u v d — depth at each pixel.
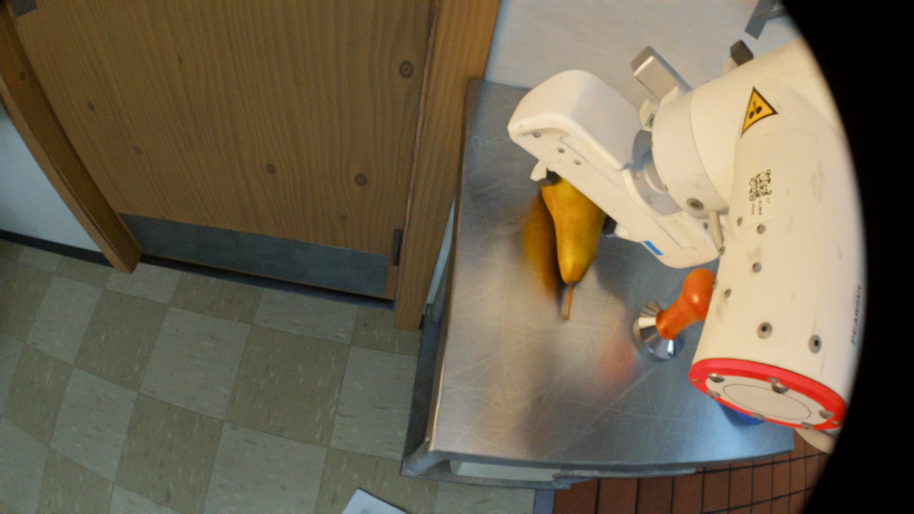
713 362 0.112
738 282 0.114
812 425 0.093
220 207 1.017
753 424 0.284
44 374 1.078
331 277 1.230
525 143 0.291
